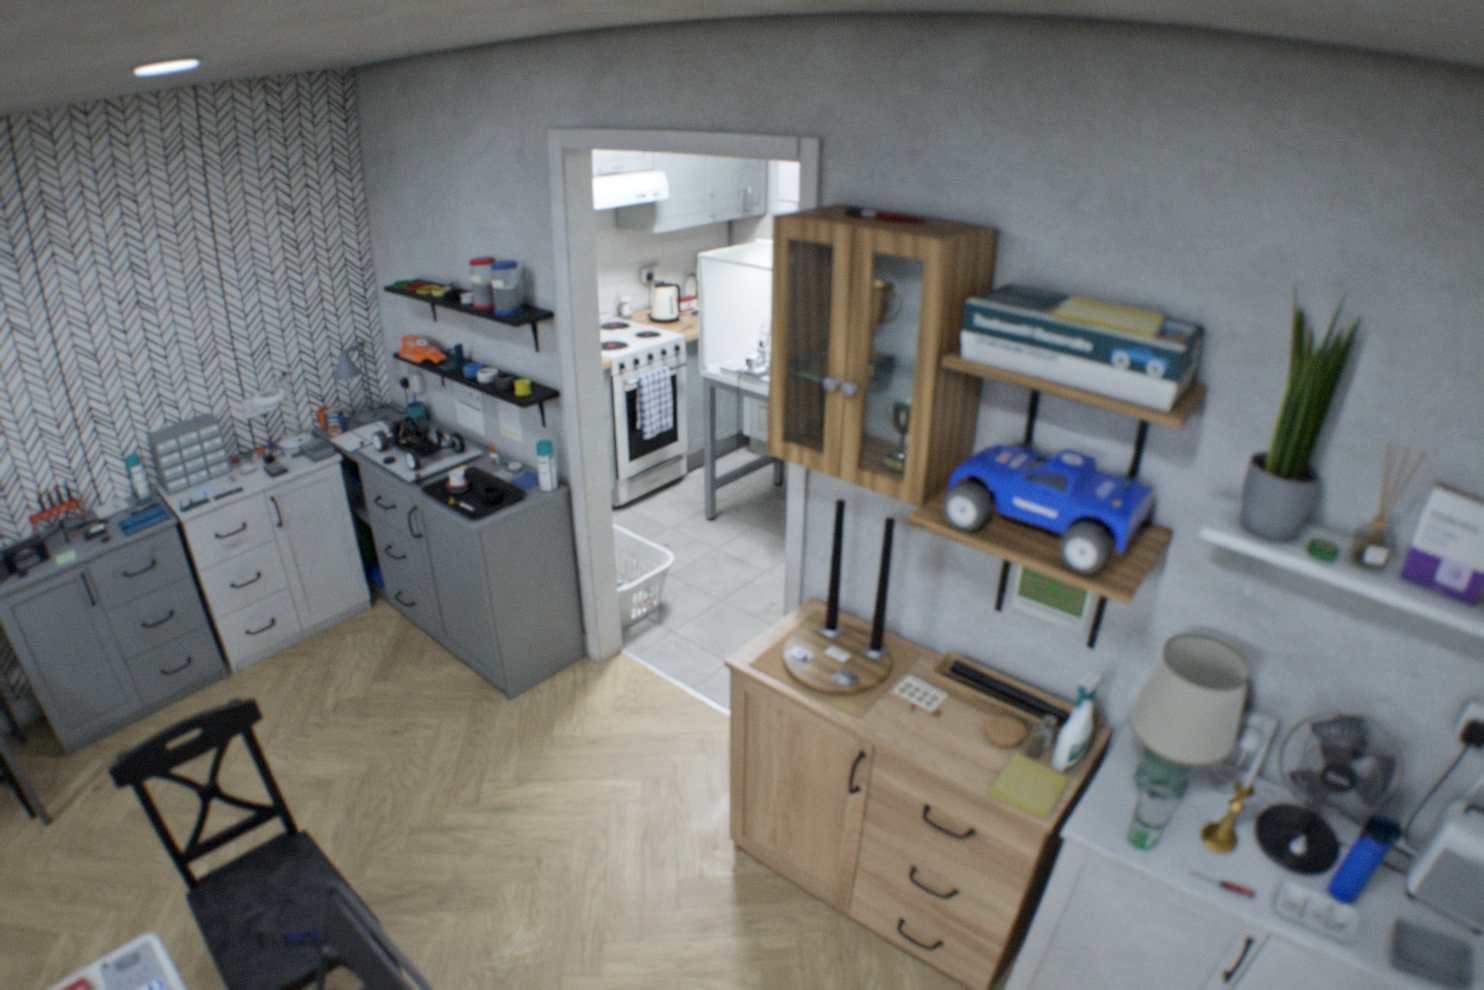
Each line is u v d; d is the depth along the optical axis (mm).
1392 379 1332
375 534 3614
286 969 1698
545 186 2723
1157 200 1529
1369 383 1365
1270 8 972
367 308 3787
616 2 1602
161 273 2965
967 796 1873
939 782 1917
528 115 2657
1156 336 1465
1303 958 1363
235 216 3140
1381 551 1331
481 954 2253
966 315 1648
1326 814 1468
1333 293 1359
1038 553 1658
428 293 3218
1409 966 1221
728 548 4397
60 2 736
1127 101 1492
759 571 4200
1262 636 1674
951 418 1864
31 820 2463
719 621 3819
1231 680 1655
